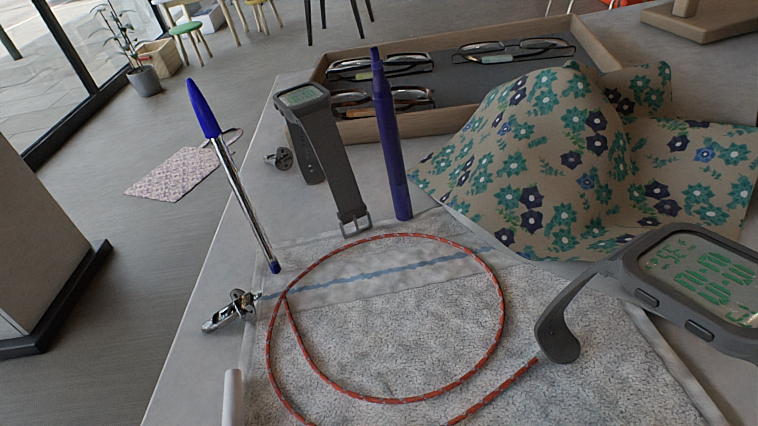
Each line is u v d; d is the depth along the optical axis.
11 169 1.405
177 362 0.288
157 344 1.319
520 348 0.246
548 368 0.234
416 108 0.491
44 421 1.183
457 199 0.333
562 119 0.314
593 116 0.312
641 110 0.399
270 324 0.289
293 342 0.278
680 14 0.520
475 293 0.281
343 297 0.300
